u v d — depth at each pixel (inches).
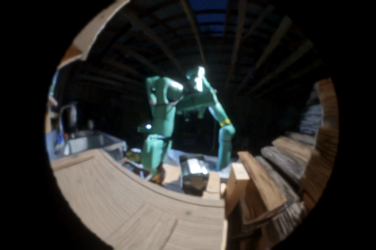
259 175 6.93
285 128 80.57
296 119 67.87
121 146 19.02
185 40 70.07
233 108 155.95
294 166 4.37
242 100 152.72
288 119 75.66
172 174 13.07
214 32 49.57
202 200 2.75
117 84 81.32
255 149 99.90
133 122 125.12
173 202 2.56
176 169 14.78
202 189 8.64
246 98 149.84
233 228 4.46
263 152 12.65
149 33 22.62
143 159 7.04
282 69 32.41
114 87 98.72
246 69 99.47
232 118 158.25
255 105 145.75
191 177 8.00
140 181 3.49
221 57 92.88
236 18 19.78
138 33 30.97
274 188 3.95
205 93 13.29
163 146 10.81
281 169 6.48
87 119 56.91
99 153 4.72
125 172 3.82
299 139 6.86
